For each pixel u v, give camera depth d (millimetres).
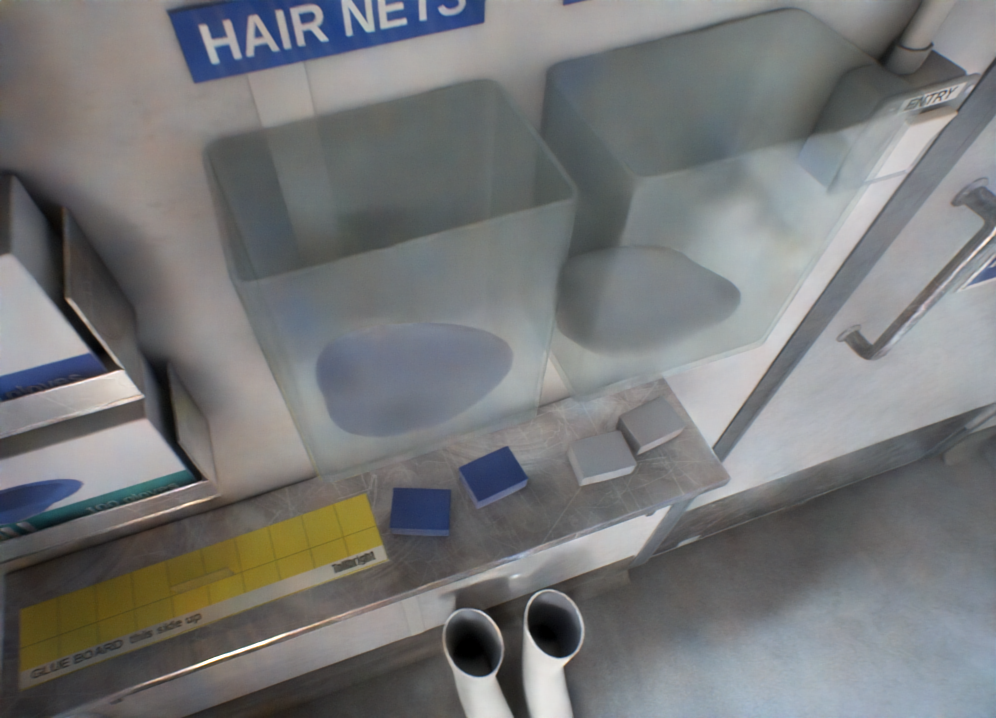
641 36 402
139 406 435
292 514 691
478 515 683
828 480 1630
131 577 654
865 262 734
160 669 606
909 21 470
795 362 906
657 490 692
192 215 399
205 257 428
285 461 673
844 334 893
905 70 474
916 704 1467
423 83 379
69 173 353
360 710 1498
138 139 350
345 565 654
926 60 484
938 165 624
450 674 1535
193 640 620
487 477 681
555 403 758
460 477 701
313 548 665
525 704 1493
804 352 888
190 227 406
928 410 1396
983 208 680
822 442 1325
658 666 1529
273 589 642
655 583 1639
